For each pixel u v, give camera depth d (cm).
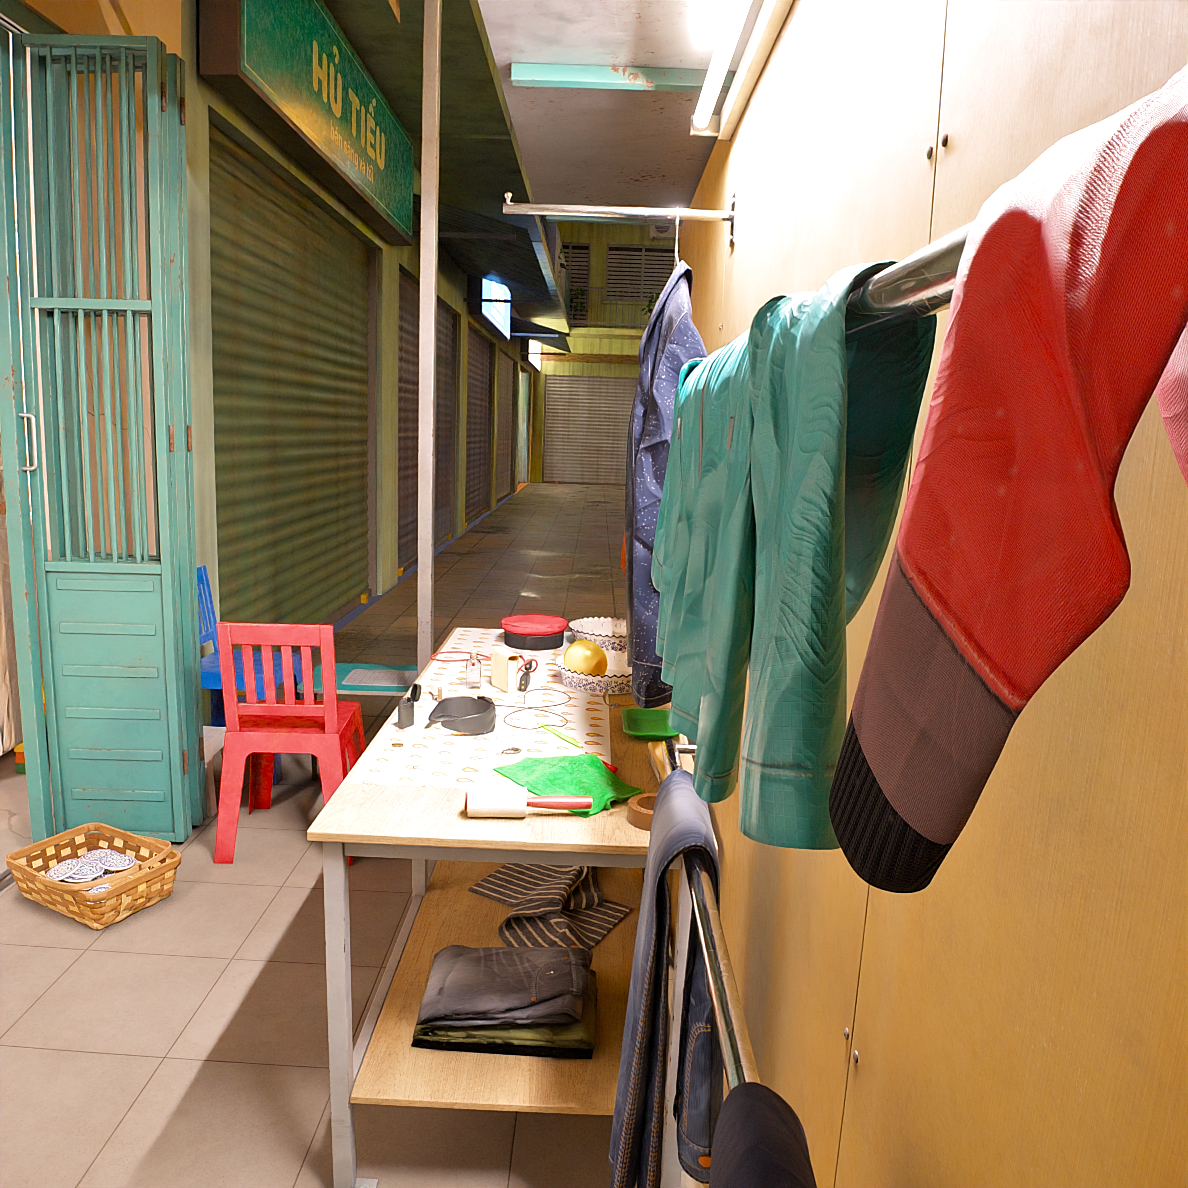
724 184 181.3
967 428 25.5
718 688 65.3
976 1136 51.3
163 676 291.8
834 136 93.5
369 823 154.9
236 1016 216.4
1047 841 45.3
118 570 283.8
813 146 103.1
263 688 354.5
